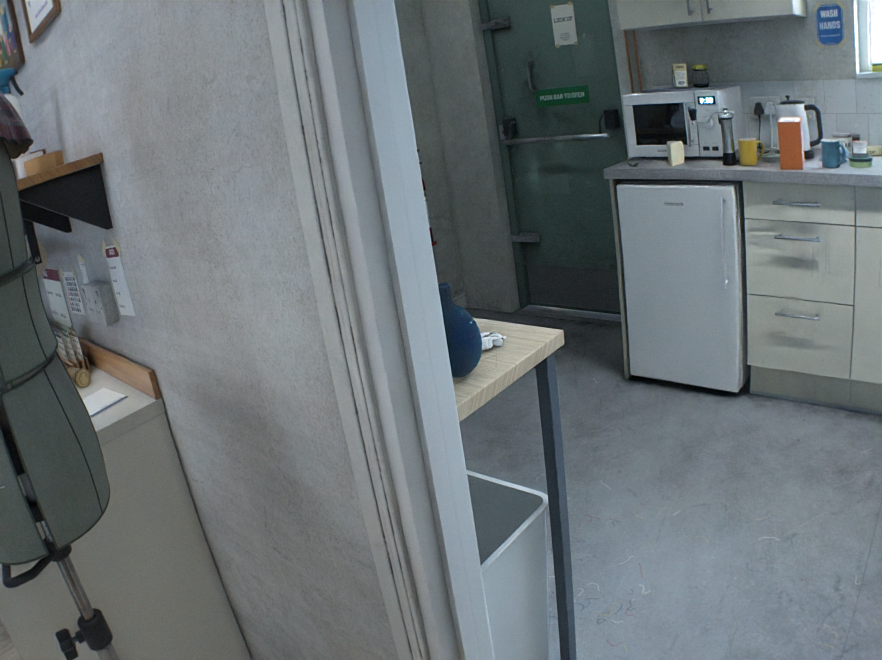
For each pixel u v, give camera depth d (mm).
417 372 802
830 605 1544
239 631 1576
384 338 773
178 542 1434
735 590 1714
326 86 692
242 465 1181
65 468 776
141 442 1350
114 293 1413
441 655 915
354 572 1018
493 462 2653
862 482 1967
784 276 2390
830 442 2231
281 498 1109
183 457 1410
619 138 3448
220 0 787
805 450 2232
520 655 1475
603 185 3617
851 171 2074
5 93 1268
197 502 1448
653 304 2822
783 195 2290
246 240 916
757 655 1476
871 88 2342
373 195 739
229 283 990
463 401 1115
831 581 1621
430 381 821
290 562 1182
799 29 2478
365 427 824
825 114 2524
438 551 884
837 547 1734
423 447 834
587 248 3829
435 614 893
